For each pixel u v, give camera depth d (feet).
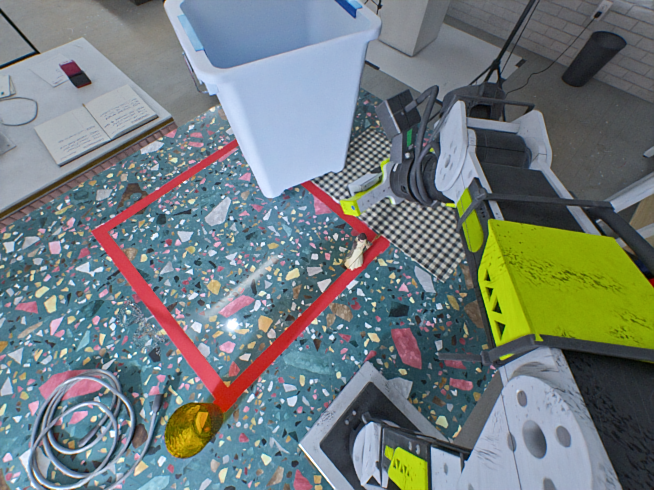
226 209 2.227
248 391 1.645
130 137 3.007
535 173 0.635
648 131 6.633
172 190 2.307
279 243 2.093
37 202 2.759
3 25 8.459
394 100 0.983
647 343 0.342
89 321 1.819
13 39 8.124
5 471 1.465
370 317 1.849
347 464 1.409
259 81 1.361
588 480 0.250
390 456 0.844
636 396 0.309
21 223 2.149
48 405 1.603
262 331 1.801
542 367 0.339
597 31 6.737
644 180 1.723
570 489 0.266
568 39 7.416
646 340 0.345
